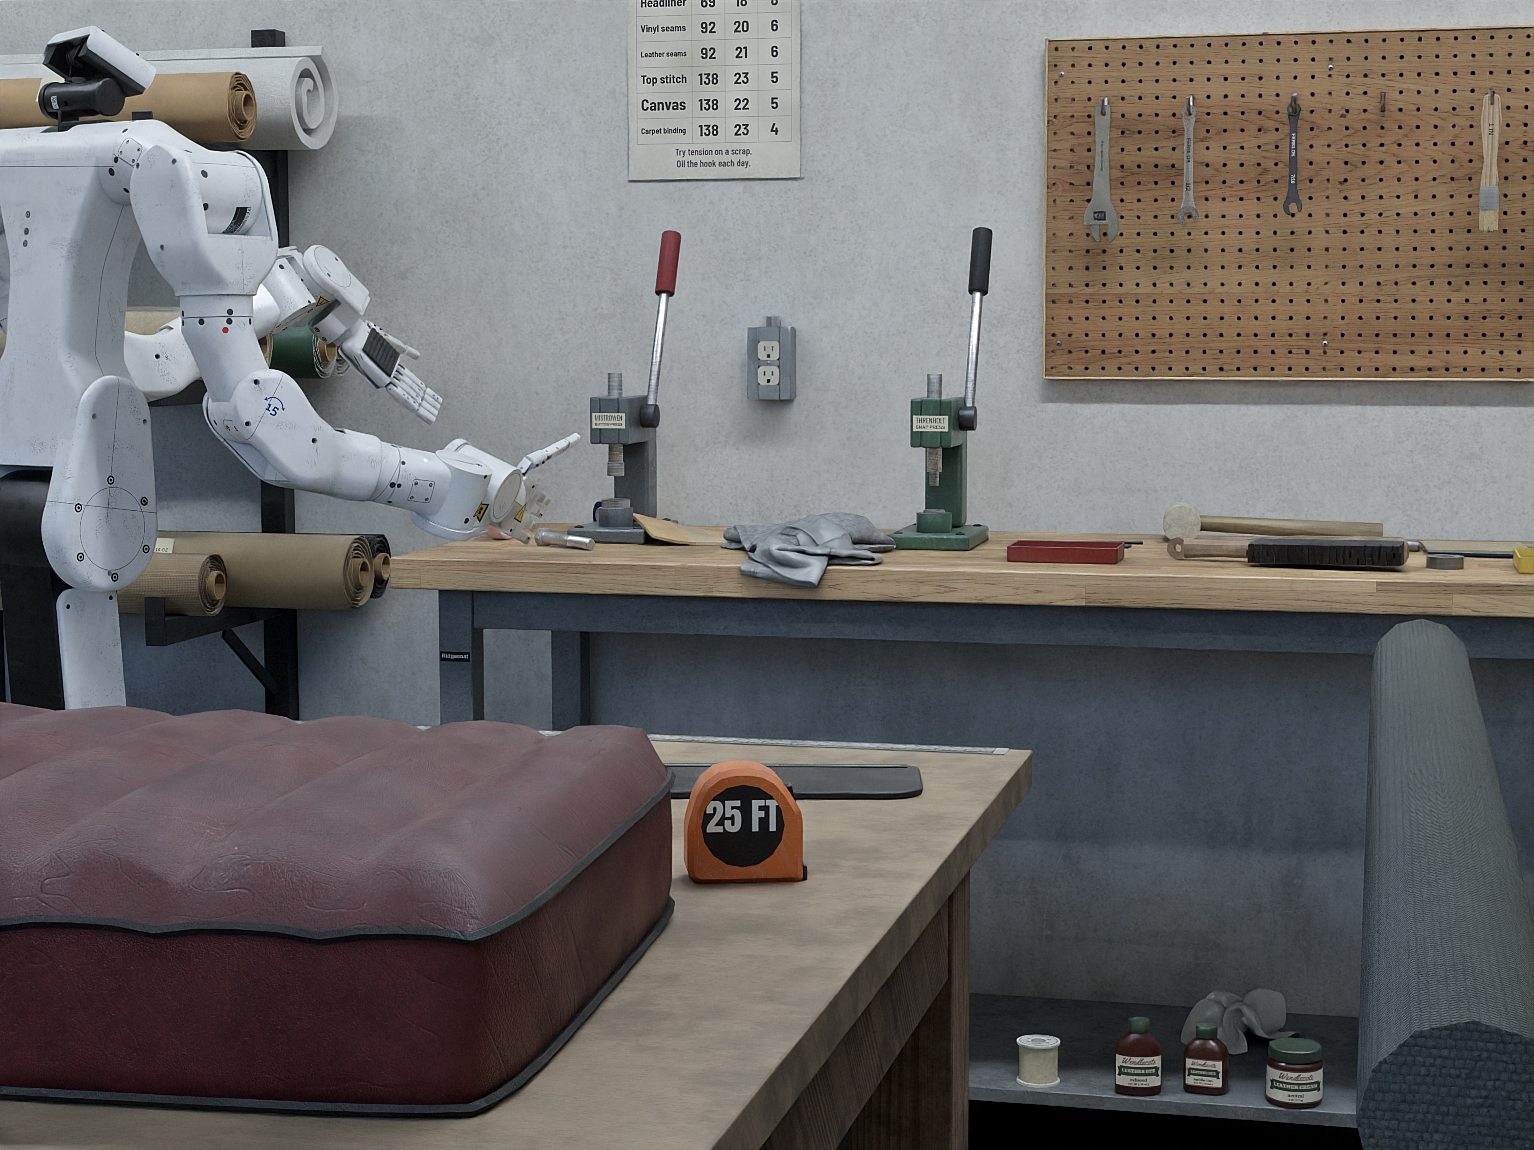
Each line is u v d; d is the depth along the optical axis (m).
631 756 1.505
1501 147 3.680
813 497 4.002
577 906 1.304
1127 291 3.829
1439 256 3.715
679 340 4.030
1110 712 3.922
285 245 4.157
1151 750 3.913
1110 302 3.837
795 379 3.985
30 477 3.124
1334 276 3.754
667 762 2.103
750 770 1.645
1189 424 3.850
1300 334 3.774
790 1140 1.507
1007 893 3.990
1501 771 3.789
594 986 1.349
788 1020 1.328
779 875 1.651
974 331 3.683
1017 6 3.851
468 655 3.543
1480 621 3.215
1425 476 3.774
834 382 3.976
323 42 4.125
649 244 4.026
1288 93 3.744
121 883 1.185
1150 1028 3.774
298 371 3.880
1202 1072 3.446
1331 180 3.742
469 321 4.112
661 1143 1.130
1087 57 3.810
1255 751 3.874
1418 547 3.555
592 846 1.346
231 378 3.003
